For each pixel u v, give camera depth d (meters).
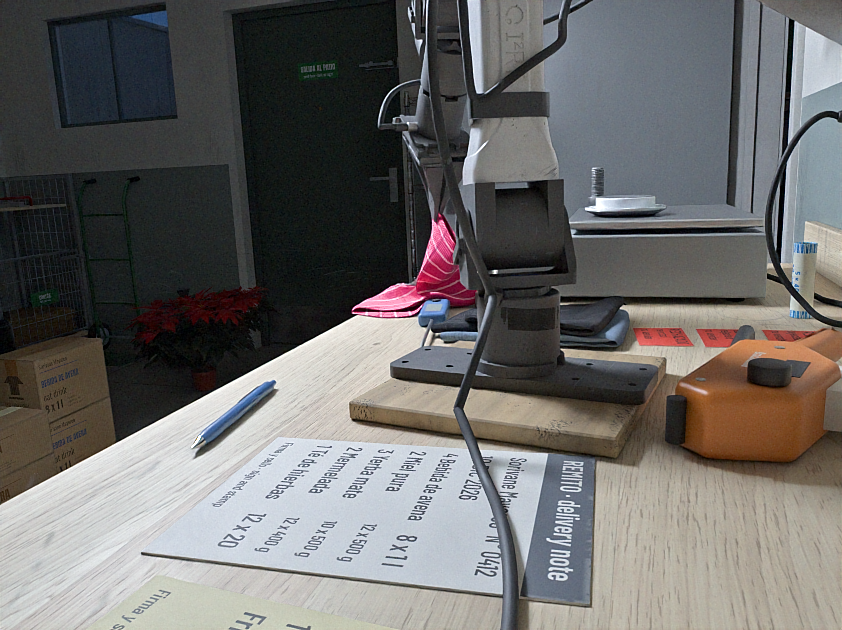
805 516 0.336
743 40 2.223
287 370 0.634
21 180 4.817
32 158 4.749
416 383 0.531
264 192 4.373
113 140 4.514
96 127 4.534
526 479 0.388
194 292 4.566
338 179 4.201
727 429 0.394
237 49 4.209
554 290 0.519
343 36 4.006
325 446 0.448
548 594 0.282
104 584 0.304
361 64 3.976
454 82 0.773
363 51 3.989
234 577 0.306
